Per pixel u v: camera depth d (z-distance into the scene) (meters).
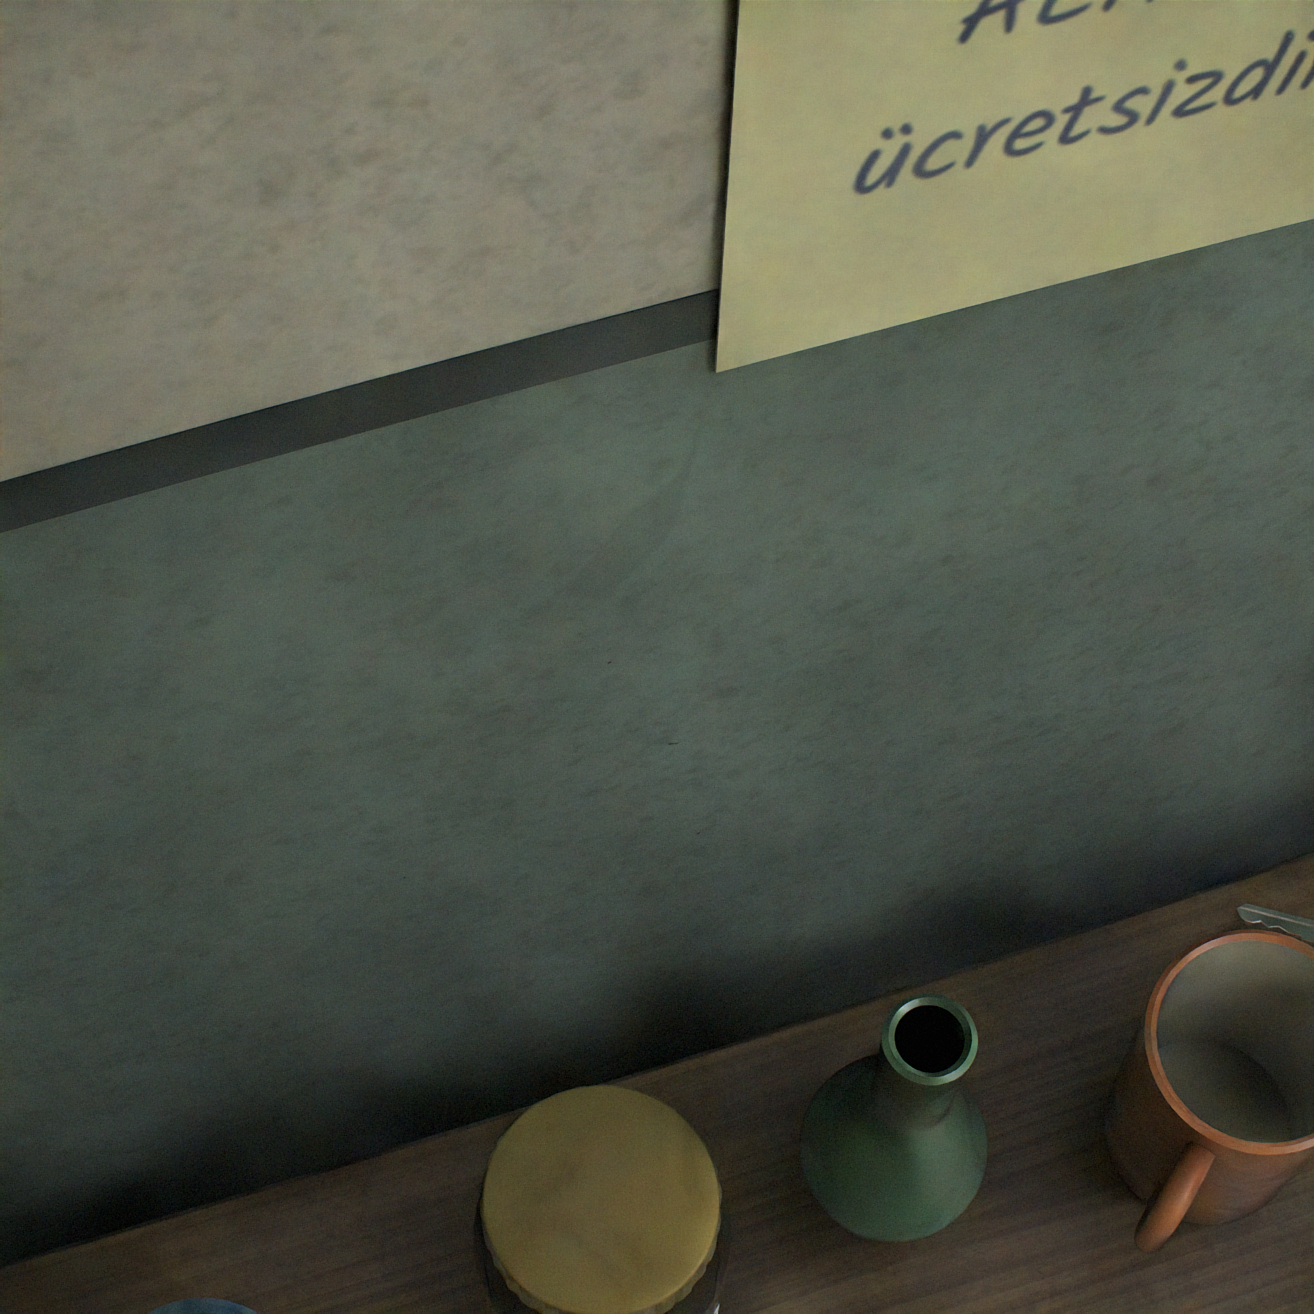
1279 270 0.618
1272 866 0.956
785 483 0.628
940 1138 0.809
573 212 0.508
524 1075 0.936
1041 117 0.527
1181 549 0.737
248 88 0.445
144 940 0.730
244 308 0.499
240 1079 0.847
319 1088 0.879
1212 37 0.522
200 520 0.557
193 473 0.540
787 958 0.921
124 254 0.472
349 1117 0.914
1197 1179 0.804
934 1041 0.786
